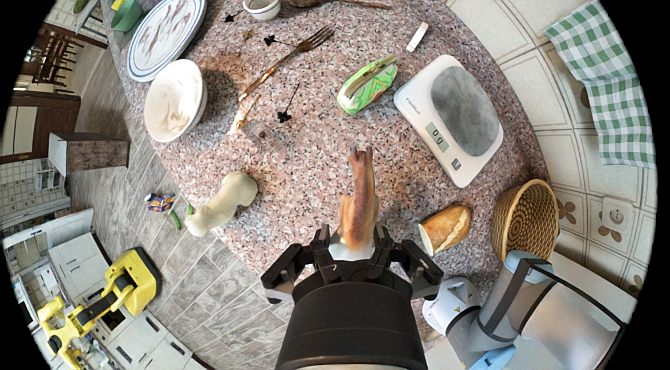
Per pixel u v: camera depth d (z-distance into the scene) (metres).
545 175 0.255
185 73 0.254
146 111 0.237
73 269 0.765
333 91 0.293
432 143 0.283
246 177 0.295
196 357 1.561
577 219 0.200
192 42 0.275
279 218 0.325
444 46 0.272
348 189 0.316
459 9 0.201
